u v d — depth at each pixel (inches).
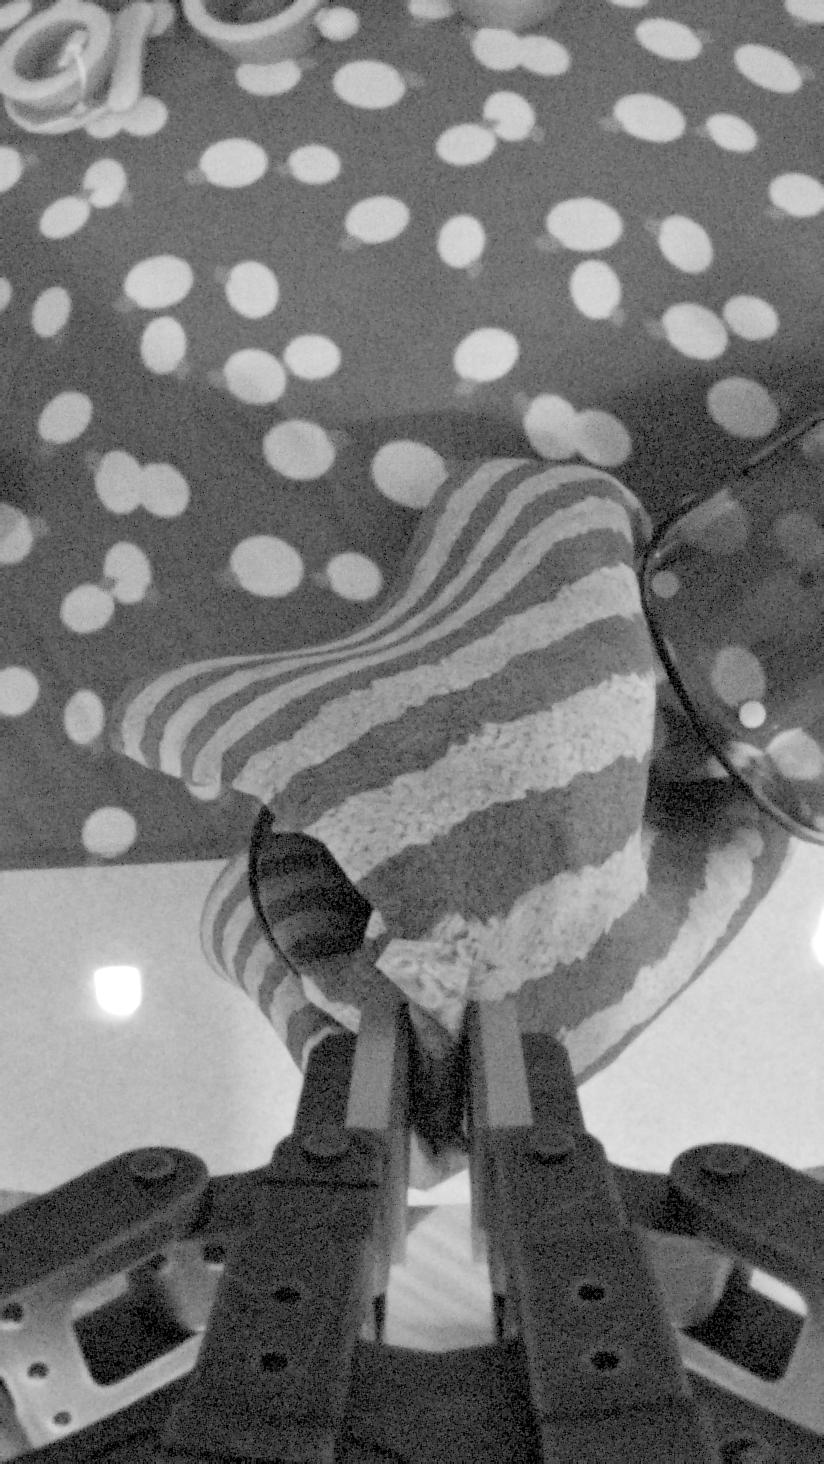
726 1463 2.39
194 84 14.59
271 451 15.14
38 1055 16.68
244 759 7.72
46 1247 3.55
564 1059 5.49
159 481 15.36
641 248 14.26
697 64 13.75
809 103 13.62
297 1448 2.29
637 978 7.88
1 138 14.99
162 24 14.49
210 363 15.09
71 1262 3.47
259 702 8.76
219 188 14.77
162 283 15.02
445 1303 22.07
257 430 15.13
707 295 14.24
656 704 14.98
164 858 15.99
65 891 16.27
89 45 13.28
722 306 14.23
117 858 16.08
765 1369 3.60
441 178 14.43
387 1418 2.78
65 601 15.71
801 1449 2.37
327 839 6.46
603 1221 3.78
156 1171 4.06
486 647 8.50
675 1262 3.93
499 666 8.10
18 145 14.98
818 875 15.03
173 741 9.45
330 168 14.57
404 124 14.37
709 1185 3.95
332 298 14.80
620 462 14.66
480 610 9.57
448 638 9.06
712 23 13.60
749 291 14.16
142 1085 16.53
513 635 8.62
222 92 14.57
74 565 15.64
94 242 15.05
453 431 14.85
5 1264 3.40
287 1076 16.23
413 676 8.13
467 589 10.67
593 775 7.29
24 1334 3.24
